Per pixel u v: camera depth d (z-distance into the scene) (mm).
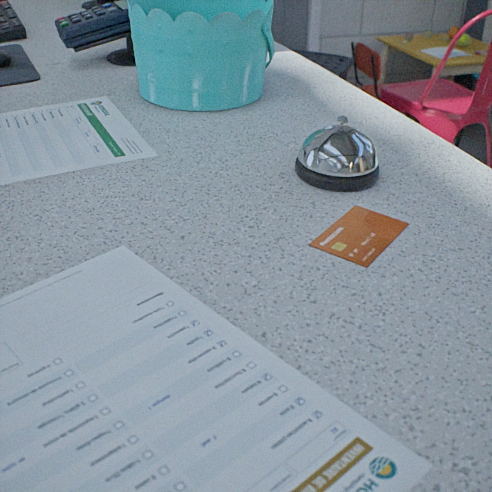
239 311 437
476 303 449
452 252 506
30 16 1231
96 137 687
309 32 2884
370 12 2962
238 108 774
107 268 476
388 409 361
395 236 524
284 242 513
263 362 393
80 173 613
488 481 317
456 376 385
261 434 344
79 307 435
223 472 322
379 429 348
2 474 314
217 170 624
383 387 377
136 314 431
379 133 718
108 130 705
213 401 365
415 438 343
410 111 2229
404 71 3235
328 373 387
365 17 2966
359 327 424
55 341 405
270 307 441
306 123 737
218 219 542
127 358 393
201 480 317
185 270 477
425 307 444
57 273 470
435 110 2146
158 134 699
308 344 409
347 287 463
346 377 384
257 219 544
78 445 333
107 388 371
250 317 431
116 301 442
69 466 321
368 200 578
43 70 905
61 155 646
